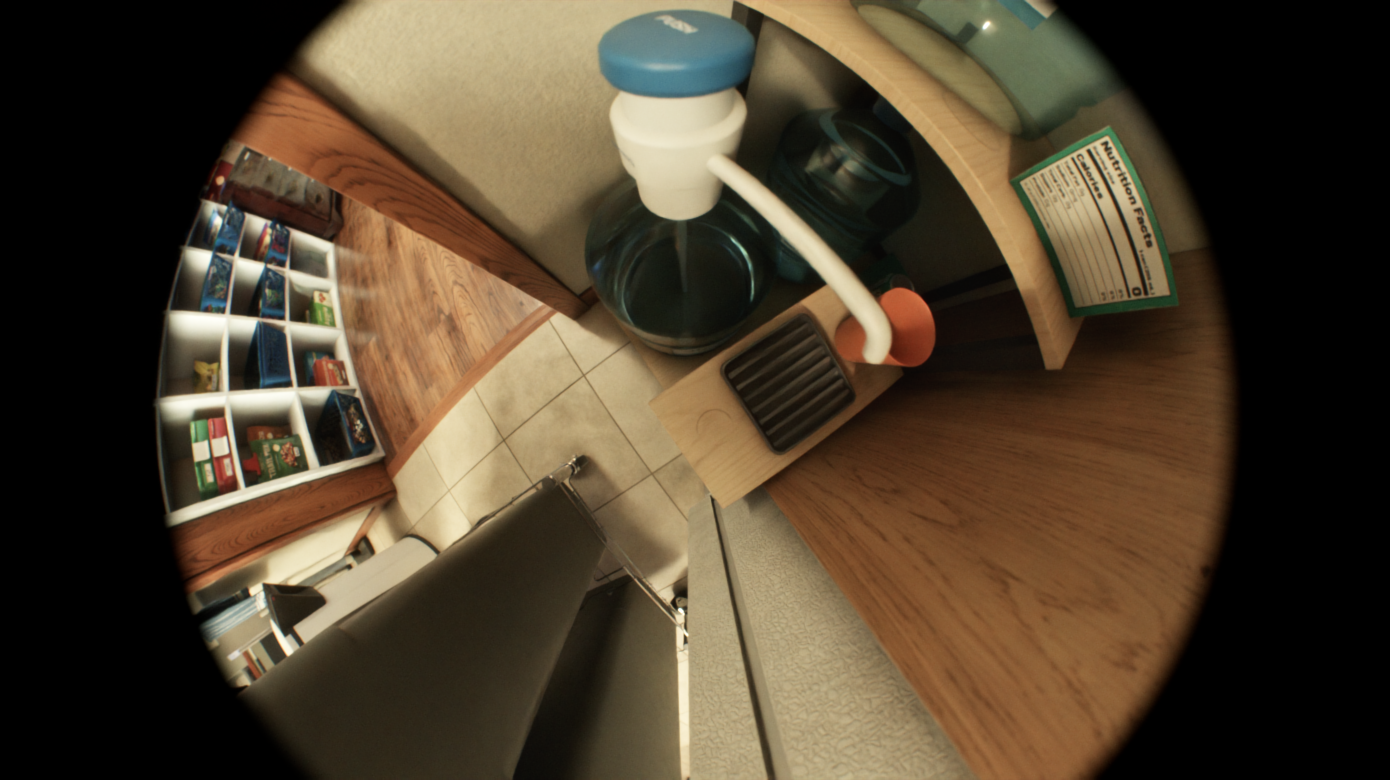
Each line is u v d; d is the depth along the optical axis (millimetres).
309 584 396
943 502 188
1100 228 60
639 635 491
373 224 663
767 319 707
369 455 673
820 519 287
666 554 798
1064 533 83
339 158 65
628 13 112
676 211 236
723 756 127
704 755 133
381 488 690
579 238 463
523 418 757
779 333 359
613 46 77
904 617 133
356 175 92
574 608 404
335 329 645
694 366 711
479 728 132
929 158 358
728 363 350
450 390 742
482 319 730
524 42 99
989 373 267
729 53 81
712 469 375
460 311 724
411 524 771
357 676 72
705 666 230
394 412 738
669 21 73
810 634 203
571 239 451
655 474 779
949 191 375
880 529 217
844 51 113
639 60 81
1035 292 130
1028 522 112
